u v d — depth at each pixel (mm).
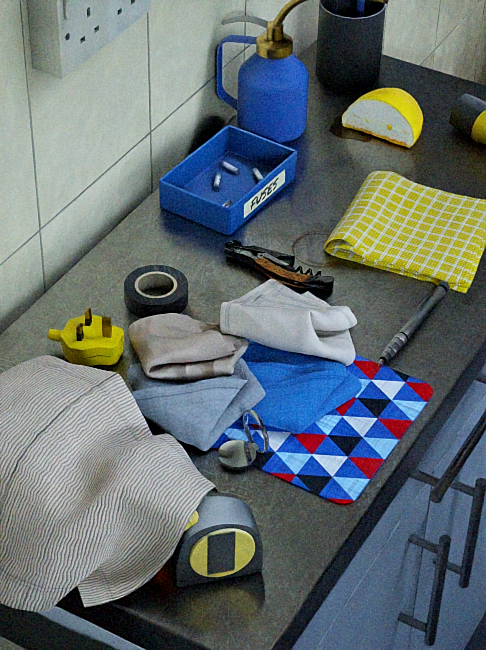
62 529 1188
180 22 1591
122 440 1268
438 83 1796
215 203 1547
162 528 1190
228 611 1196
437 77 1806
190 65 1644
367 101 1683
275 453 1326
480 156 1682
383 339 1446
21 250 1465
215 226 1565
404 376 1405
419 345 1441
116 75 1511
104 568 1221
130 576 1204
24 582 1195
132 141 1587
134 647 1220
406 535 1563
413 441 1343
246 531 1189
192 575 1205
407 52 2238
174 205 1583
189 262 1530
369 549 1449
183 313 1470
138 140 1598
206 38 1655
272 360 1403
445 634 1937
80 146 1496
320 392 1345
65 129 1461
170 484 1194
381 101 1673
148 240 1556
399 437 1344
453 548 1797
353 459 1322
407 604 1679
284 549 1246
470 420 1643
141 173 1629
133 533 1203
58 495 1206
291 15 1831
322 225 1581
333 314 1422
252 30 1750
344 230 1541
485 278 1519
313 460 1321
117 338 1400
